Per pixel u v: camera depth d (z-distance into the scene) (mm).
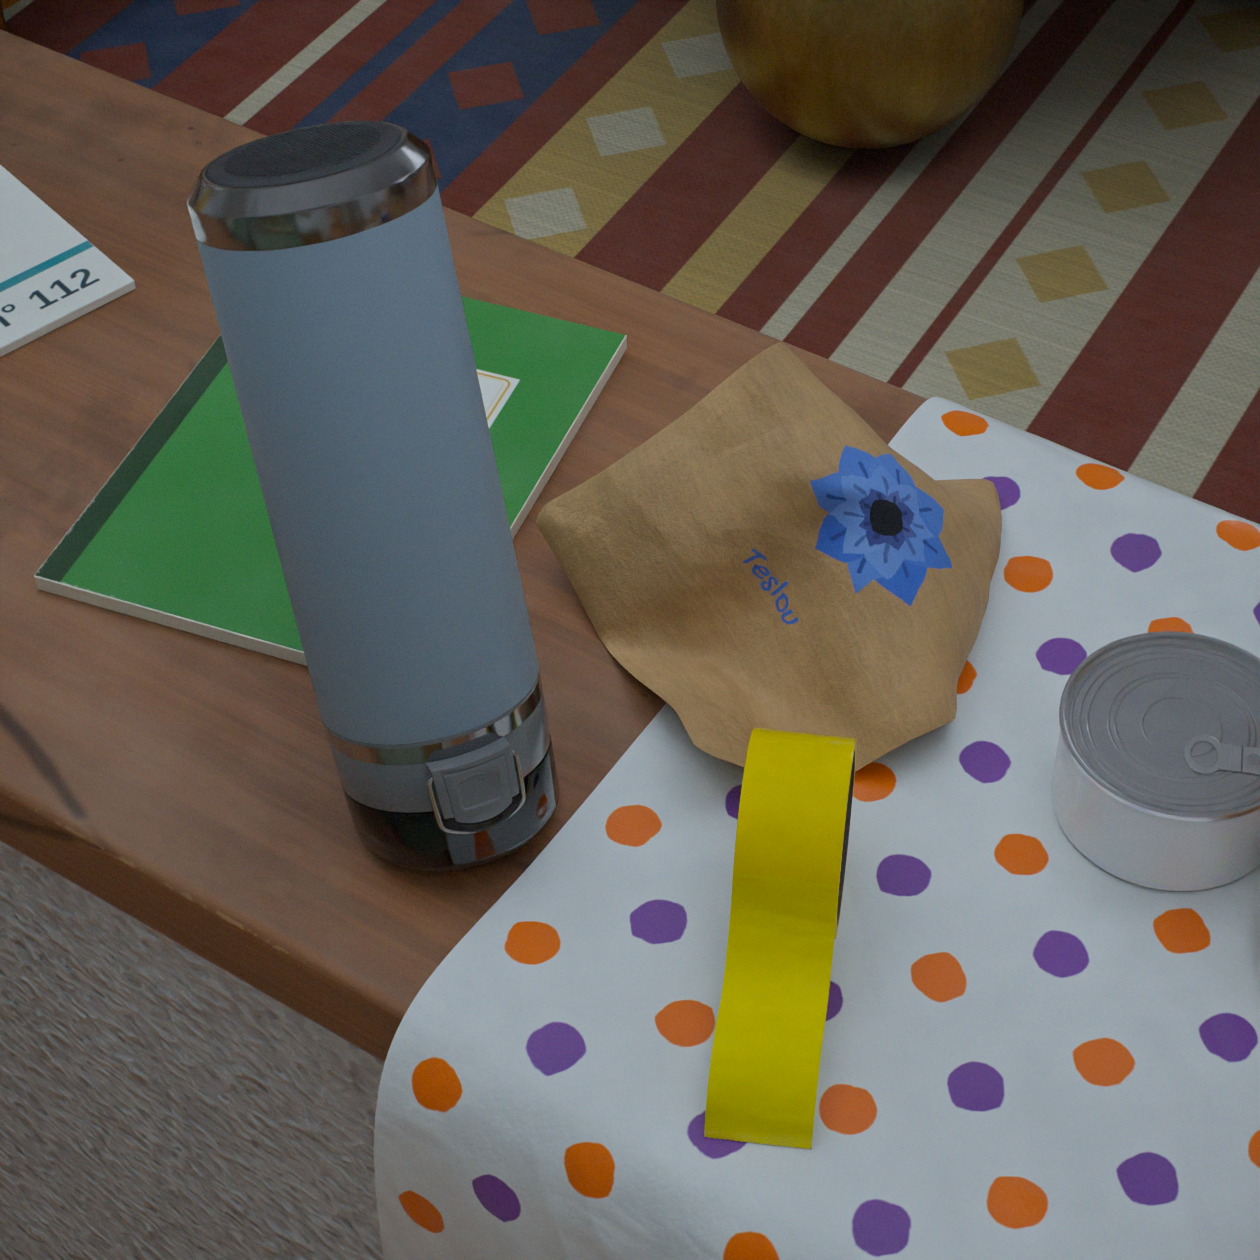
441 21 3017
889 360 2558
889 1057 819
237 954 883
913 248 2686
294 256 755
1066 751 859
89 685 945
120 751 922
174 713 934
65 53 2990
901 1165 789
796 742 827
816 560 921
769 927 817
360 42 2990
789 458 911
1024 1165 789
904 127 2667
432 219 778
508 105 2891
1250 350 2554
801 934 817
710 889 869
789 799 809
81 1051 1198
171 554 982
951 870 872
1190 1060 815
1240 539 976
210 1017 1074
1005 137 2822
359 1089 1030
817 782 811
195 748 922
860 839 883
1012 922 856
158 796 906
